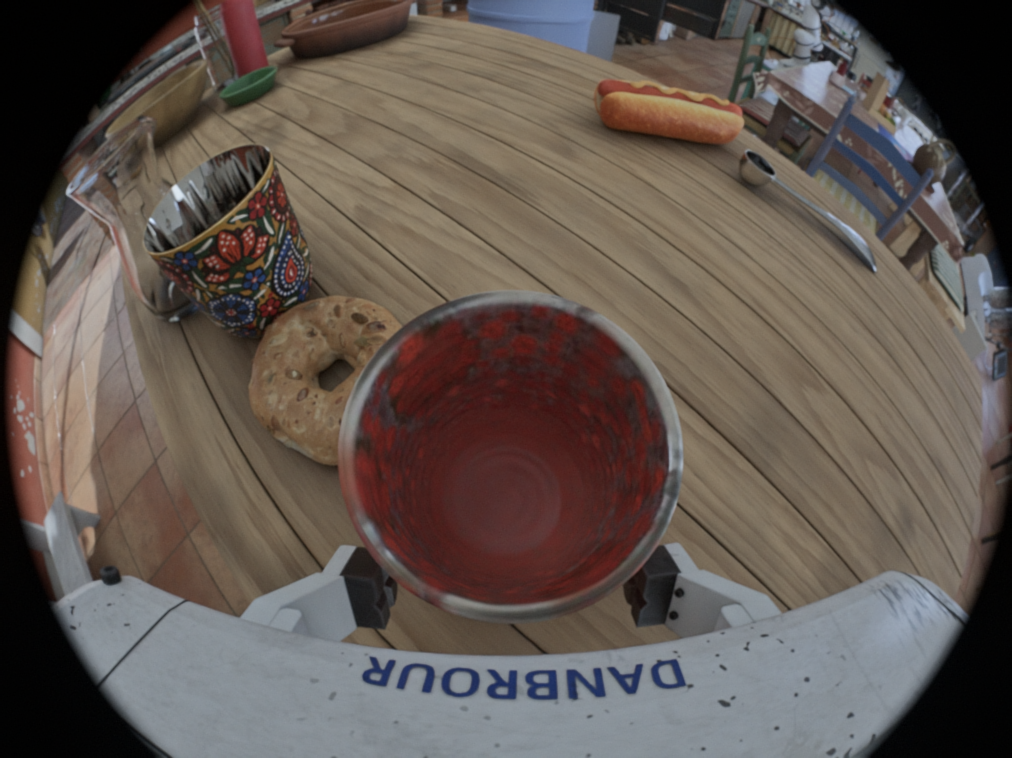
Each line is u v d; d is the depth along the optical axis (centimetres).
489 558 15.6
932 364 22.8
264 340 17.4
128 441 103.4
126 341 120.3
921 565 15.8
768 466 18.7
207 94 39.5
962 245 65.9
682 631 8.6
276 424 16.0
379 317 18.2
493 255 23.3
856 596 5.3
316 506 17.1
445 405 14.6
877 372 21.8
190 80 27.5
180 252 11.8
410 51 38.9
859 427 19.9
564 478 17.0
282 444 18.2
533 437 17.5
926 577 15.3
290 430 15.9
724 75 255.8
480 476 17.3
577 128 30.0
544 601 7.8
